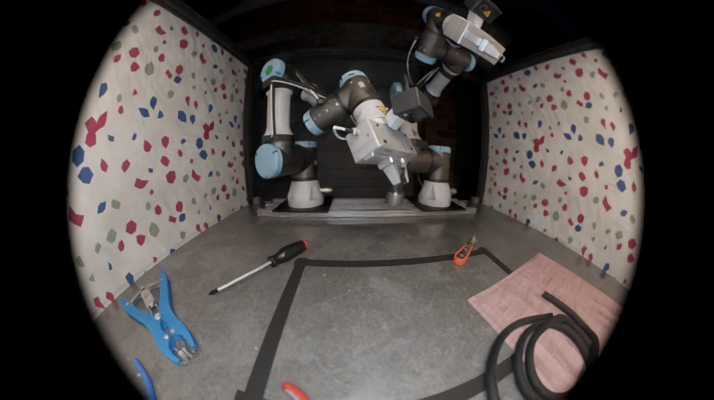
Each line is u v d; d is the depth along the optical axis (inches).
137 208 5.43
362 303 7.81
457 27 6.08
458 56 11.35
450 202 21.39
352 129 8.87
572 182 8.09
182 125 9.72
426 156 19.34
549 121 10.15
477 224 17.18
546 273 6.63
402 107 8.44
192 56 7.60
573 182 7.94
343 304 7.72
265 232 15.30
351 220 19.15
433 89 17.67
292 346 5.02
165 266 7.03
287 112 14.83
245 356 3.93
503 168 20.47
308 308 7.28
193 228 12.32
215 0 36.64
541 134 12.00
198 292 6.32
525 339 3.10
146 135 5.67
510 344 3.52
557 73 6.10
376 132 8.77
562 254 7.69
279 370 3.79
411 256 12.03
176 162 9.79
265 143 14.01
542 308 4.29
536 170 13.83
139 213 5.63
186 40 5.70
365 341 5.57
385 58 19.99
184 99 8.99
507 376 2.20
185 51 6.38
